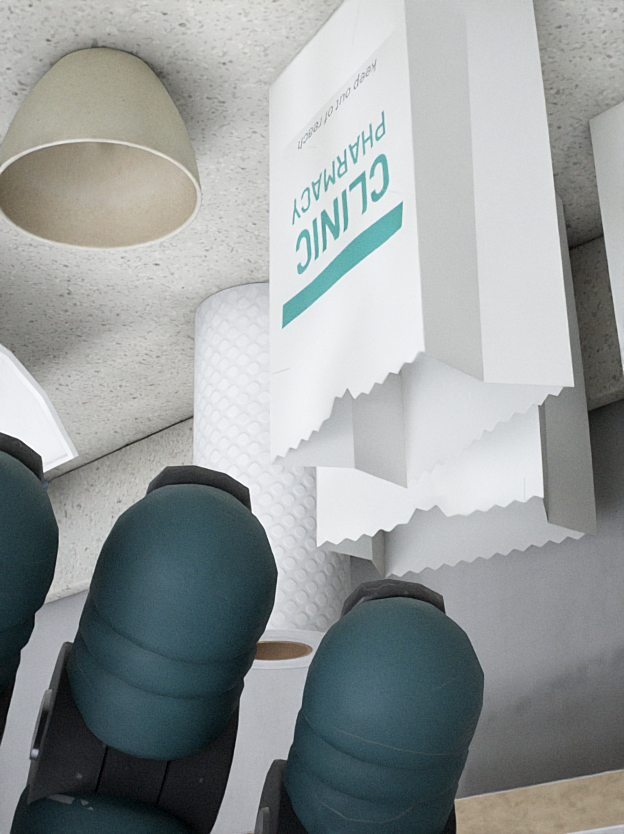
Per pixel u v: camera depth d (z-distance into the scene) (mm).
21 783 1166
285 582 834
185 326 962
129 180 732
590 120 753
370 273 596
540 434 710
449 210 585
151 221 725
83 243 726
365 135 620
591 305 853
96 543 1137
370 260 597
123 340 978
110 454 1155
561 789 548
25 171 710
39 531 100
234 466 865
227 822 986
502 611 870
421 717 106
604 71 714
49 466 868
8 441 105
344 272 614
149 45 689
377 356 578
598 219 847
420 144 584
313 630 829
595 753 796
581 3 665
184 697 110
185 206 708
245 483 859
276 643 888
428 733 107
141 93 664
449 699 107
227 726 115
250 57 700
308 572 841
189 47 691
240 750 996
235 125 753
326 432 656
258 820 119
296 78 694
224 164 787
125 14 666
